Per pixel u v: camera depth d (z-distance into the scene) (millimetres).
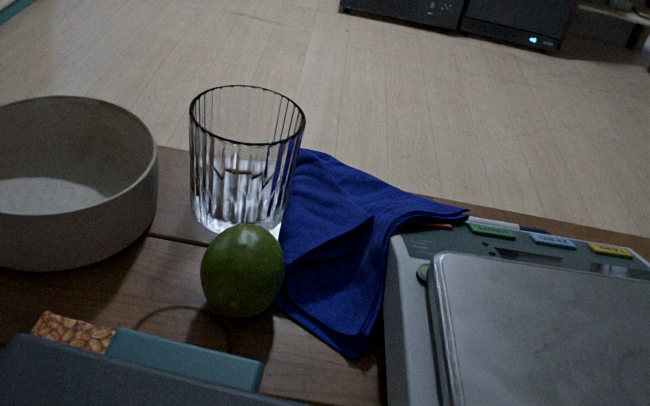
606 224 2042
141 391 191
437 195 1985
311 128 2178
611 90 3109
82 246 386
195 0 2997
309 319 404
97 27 2545
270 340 385
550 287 345
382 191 532
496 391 277
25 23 2462
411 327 330
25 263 378
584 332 319
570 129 2604
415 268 369
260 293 367
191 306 395
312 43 2811
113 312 379
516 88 2851
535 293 338
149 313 383
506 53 3221
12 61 2181
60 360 193
